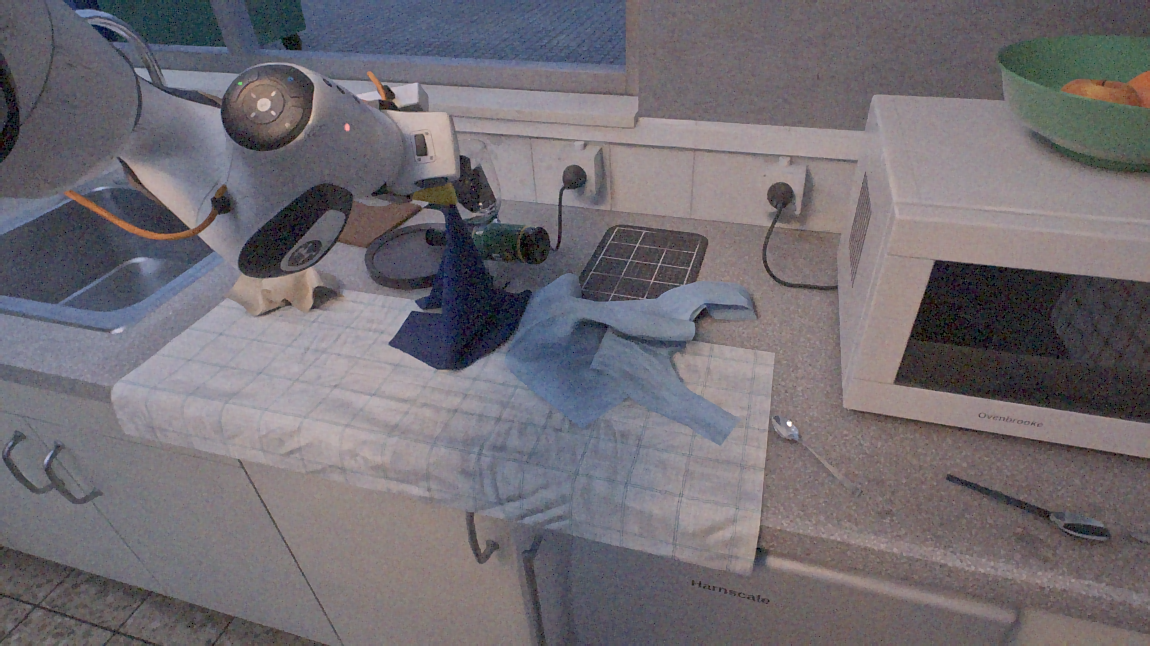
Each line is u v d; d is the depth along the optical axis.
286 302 0.980
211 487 1.026
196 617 1.523
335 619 1.213
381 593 1.085
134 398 0.826
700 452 0.712
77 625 1.519
